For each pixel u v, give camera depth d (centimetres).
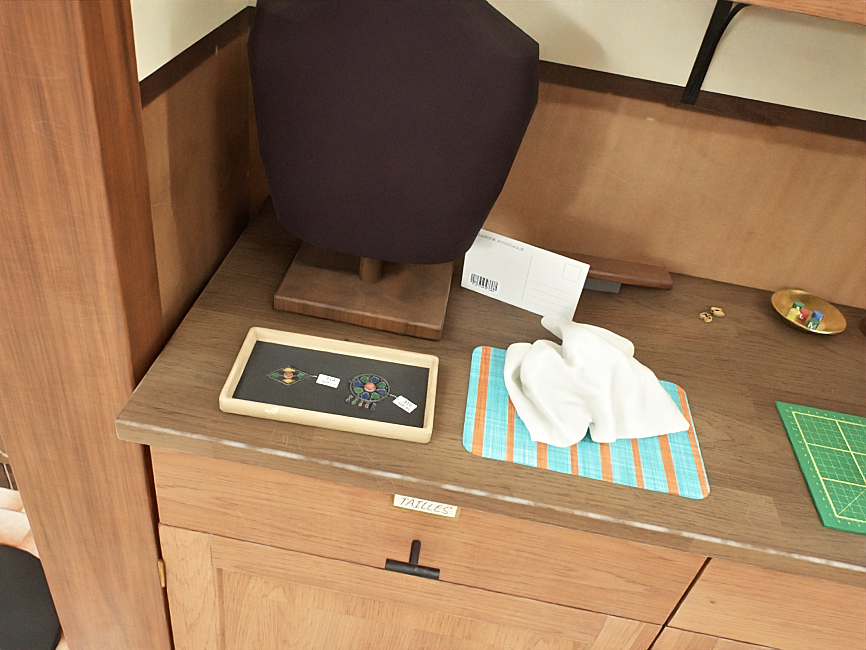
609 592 74.9
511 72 65.7
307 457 66.5
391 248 75.3
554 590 76.0
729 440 76.6
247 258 91.1
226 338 78.2
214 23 80.1
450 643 85.2
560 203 100.0
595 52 87.5
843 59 84.3
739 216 97.6
